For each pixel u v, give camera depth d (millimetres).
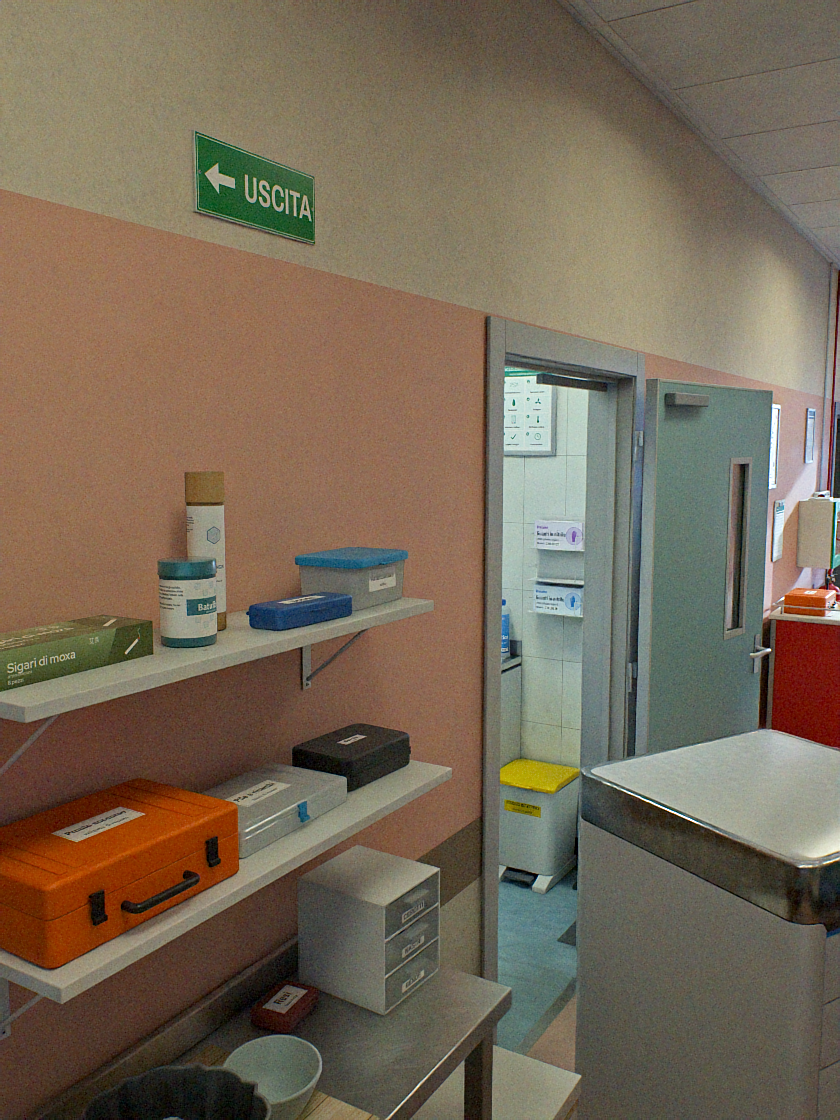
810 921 1966
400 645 2103
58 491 1329
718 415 3539
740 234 4283
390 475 2027
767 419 3871
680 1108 2278
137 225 1416
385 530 2024
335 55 1783
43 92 1271
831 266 6153
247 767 1700
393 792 1662
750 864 2054
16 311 1257
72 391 1338
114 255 1384
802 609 5051
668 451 3278
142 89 1409
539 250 2565
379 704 2047
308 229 1739
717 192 3938
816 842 2069
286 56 1669
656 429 3203
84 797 1359
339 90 1799
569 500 4192
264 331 1665
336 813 1567
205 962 1641
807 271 5590
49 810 1311
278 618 1465
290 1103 1377
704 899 2172
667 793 2358
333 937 1728
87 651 1211
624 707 3366
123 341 1408
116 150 1376
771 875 2008
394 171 1968
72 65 1306
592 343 2881
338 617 1577
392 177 1964
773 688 5120
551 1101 2062
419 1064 1550
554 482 4220
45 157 1279
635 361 3206
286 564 1755
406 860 1838
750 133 3633
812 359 5892
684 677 3505
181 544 1531
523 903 3935
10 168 1237
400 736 1781
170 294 1479
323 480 1833
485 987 1770
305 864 1862
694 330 3792
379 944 1671
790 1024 1999
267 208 1643
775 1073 2032
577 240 2773
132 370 1425
